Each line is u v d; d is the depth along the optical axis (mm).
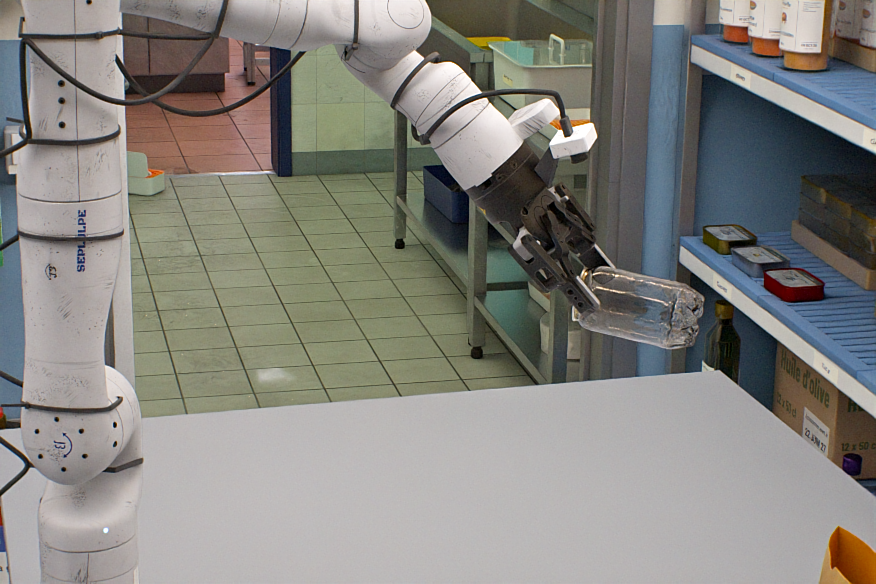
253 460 2399
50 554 1714
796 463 2418
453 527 2210
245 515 2234
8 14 3009
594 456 2430
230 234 6710
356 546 2155
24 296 1639
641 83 3286
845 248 3145
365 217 6967
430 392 5173
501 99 5133
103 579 1715
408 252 6521
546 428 2523
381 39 1683
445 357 5458
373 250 6539
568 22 5829
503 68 5080
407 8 1690
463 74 1733
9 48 3026
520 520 2233
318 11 1665
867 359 2719
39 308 1627
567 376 4732
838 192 3203
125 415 1694
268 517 2229
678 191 3338
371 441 2468
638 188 3344
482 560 2125
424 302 5967
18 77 3043
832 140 3419
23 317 3164
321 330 5679
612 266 1811
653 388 2681
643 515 2252
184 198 7197
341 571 2092
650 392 2665
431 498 2291
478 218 5315
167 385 5194
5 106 3052
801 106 2807
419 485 2329
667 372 3447
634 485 2340
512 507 2269
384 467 2384
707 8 3285
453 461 2406
